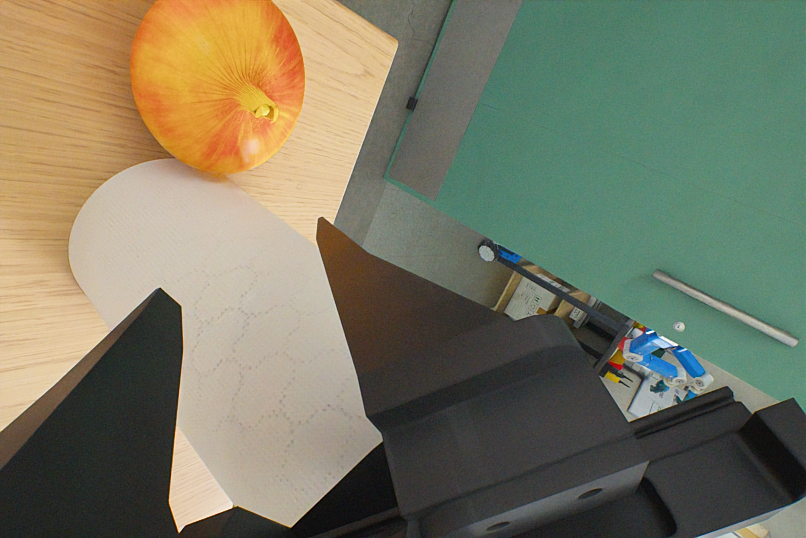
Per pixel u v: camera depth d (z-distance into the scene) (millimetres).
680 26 1043
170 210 214
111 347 104
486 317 58
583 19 1169
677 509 59
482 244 2596
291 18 266
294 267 188
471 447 54
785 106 941
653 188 1099
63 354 269
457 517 51
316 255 205
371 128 1444
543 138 1253
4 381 251
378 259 87
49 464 83
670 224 1082
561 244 1243
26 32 183
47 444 84
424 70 1485
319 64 297
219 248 194
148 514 101
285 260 191
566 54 1201
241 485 153
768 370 986
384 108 1440
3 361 245
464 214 1418
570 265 1232
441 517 52
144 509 101
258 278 181
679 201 1067
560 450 51
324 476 134
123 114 226
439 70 1437
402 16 1294
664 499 60
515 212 1317
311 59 290
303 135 318
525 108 1278
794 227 945
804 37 915
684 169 1057
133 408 106
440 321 62
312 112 314
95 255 218
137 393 108
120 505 95
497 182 1345
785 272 958
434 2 1357
